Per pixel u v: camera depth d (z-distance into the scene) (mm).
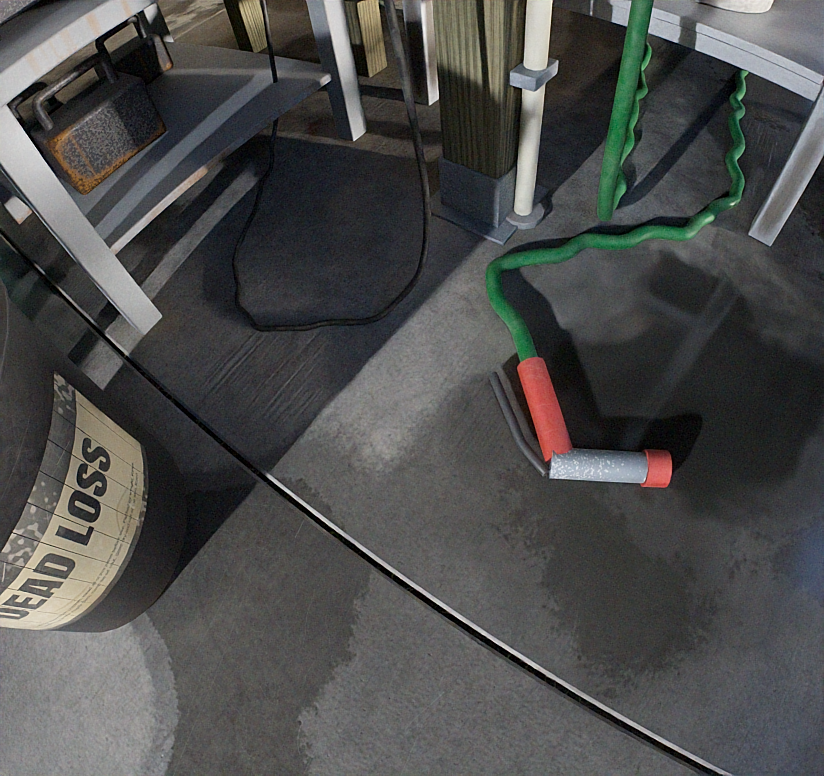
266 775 398
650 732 395
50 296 717
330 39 643
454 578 482
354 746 411
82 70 536
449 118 574
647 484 487
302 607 477
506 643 449
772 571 450
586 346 589
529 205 669
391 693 434
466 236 688
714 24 463
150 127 642
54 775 387
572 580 471
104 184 627
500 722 414
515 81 492
